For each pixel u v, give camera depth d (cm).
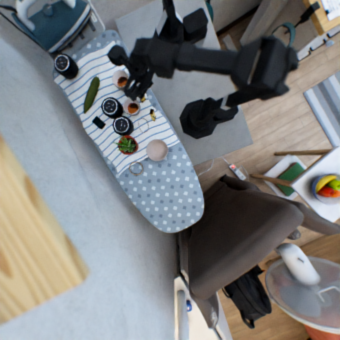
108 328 32.8
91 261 37.9
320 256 132.3
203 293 47.0
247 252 44.1
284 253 72.0
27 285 18.6
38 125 46.5
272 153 142.9
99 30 58.9
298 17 84.2
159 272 66.7
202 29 62.3
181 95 69.0
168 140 59.7
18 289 18.8
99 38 57.3
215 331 87.1
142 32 67.2
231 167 142.3
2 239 18.2
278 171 125.1
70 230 37.1
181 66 30.3
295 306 63.5
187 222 62.7
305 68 134.0
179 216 62.7
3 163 17.2
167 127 58.9
